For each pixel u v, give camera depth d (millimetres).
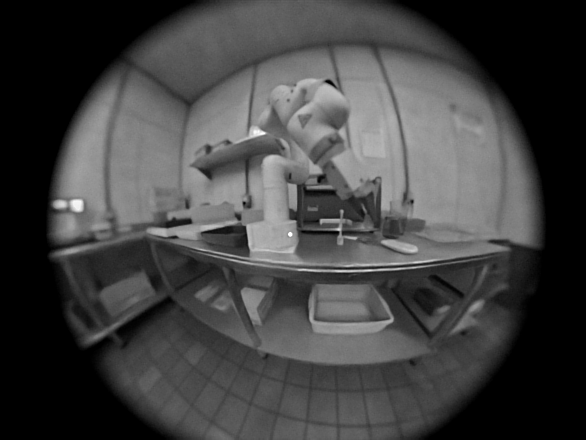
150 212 738
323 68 530
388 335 381
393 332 387
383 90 482
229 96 767
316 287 772
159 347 293
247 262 237
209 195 1068
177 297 618
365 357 308
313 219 684
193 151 1016
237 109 793
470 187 434
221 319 541
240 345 521
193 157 1032
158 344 307
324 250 269
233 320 554
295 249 284
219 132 889
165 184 940
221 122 859
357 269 185
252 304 536
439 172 532
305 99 124
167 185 970
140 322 368
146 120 467
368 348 348
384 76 426
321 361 332
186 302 600
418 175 603
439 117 390
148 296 491
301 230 472
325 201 646
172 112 710
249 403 196
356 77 500
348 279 193
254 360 433
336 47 406
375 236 370
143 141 534
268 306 659
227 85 731
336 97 98
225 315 581
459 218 535
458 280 251
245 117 801
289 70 591
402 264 163
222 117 843
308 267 205
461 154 403
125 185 479
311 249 280
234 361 402
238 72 663
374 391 208
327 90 96
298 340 456
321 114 119
